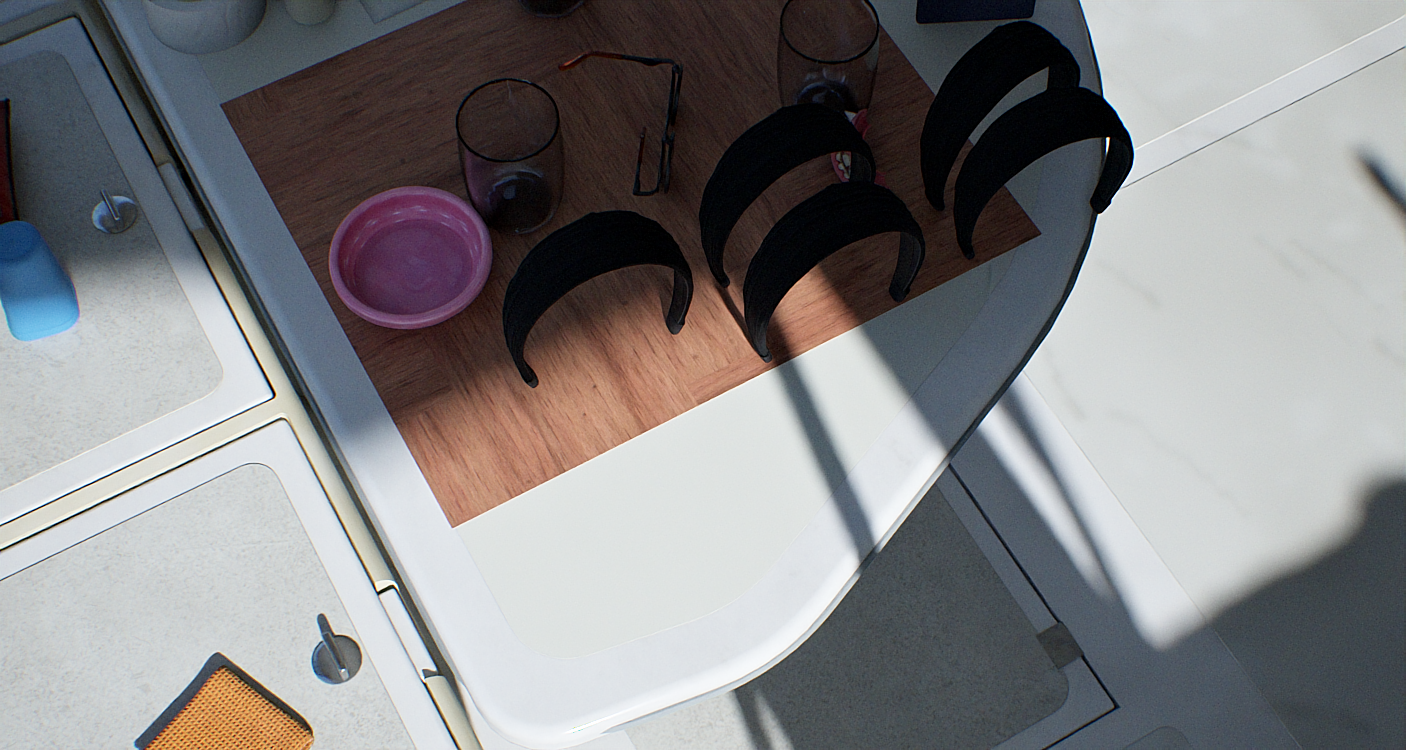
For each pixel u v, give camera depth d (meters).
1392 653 2.251
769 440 1.531
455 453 1.521
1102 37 2.691
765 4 1.747
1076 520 2.330
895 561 2.299
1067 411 2.401
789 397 1.550
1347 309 2.480
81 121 2.018
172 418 1.851
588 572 1.474
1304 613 2.274
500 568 1.474
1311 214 2.551
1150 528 2.325
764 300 1.487
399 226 1.613
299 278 1.599
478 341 1.571
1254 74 2.663
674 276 1.546
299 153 1.659
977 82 1.542
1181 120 2.623
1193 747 2.194
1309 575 2.298
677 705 1.436
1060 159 1.669
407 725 1.706
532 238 1.620
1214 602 2.279
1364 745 2.196
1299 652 2.250
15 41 2.071
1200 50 2.682
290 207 1.632
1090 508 2.339
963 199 1.555
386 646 1.742
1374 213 2.553
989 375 1.564
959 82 1.548
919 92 1.701
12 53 2.063
